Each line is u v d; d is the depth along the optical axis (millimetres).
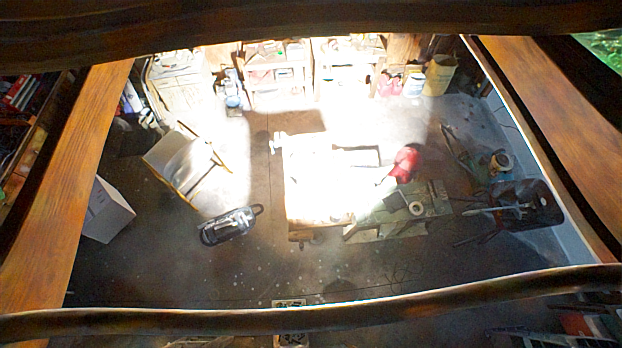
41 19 718
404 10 634
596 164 533
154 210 3159
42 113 2837
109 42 601
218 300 2665
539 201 2508
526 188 2727
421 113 3830
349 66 3596
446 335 2434
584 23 633
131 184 3335
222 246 2951
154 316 317
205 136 3682
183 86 3392
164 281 2748
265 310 331
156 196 3251
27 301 409
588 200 554
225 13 634
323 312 322
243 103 3957
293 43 3157
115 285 2707
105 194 2704
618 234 510
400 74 4144
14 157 2472
